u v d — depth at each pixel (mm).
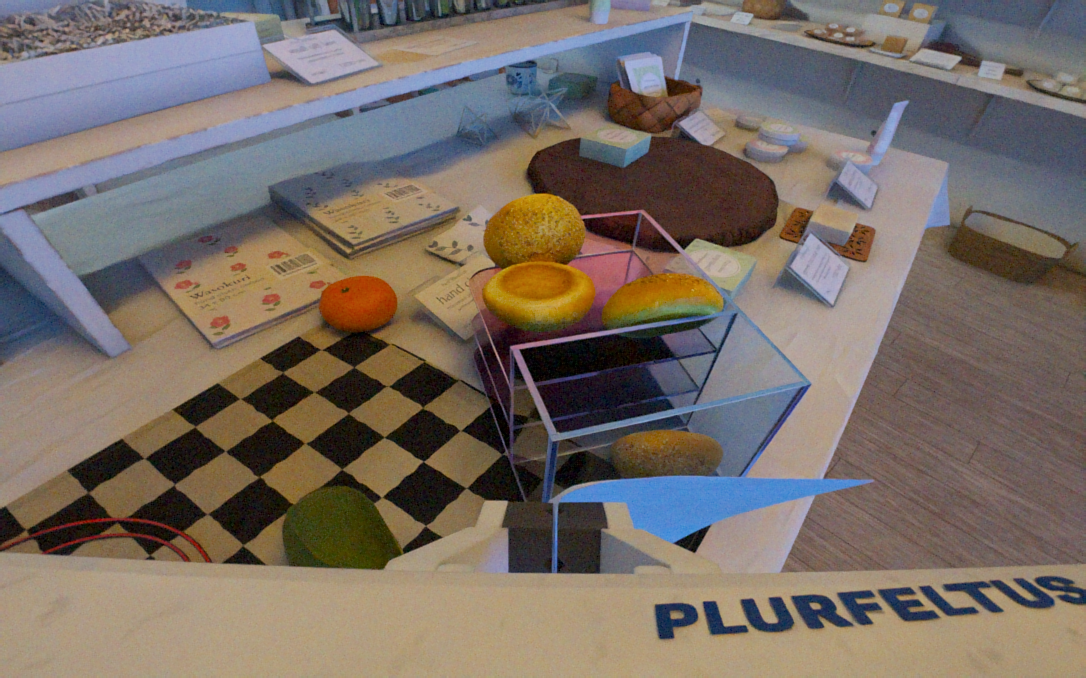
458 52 667
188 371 467
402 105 1026
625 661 52
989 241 1889
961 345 1607
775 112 2503
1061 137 1820
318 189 692
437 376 480
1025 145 1906
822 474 422
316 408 443
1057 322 1731
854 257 677
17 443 397
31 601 59
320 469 399
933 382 1472
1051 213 1958
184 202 697
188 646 52
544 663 52
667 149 863
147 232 636
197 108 474
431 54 649
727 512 214
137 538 346
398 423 438
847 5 2061
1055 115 1800
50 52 421
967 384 1473
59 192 377
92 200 691
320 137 886
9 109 379
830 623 58
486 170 817
